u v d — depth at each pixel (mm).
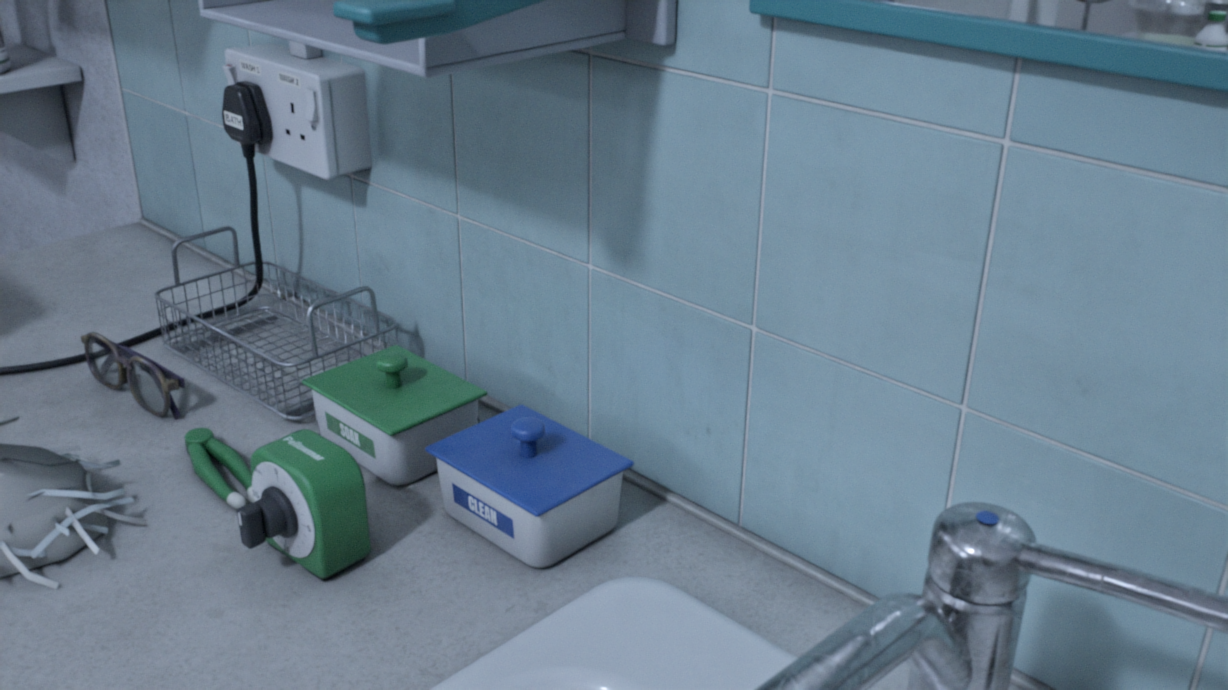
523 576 757
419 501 834
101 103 1358
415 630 708
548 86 800
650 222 772
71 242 1290
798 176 675
